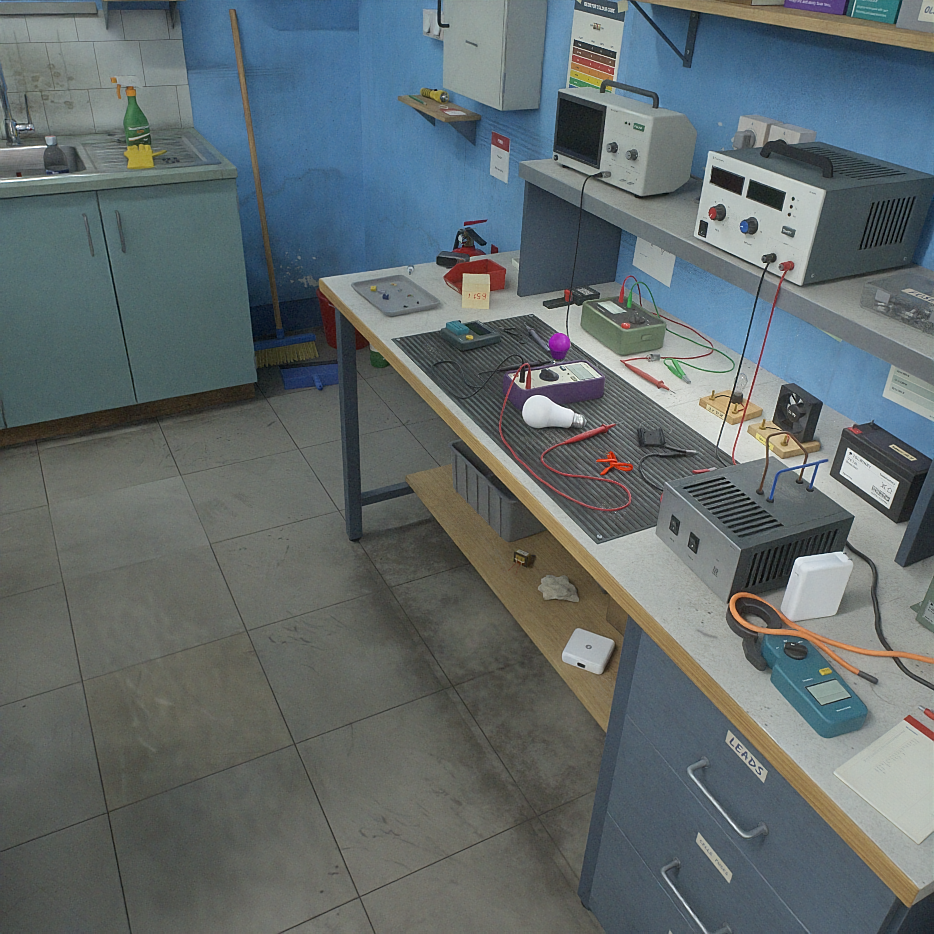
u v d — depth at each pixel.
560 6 2.194
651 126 1.644
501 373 1.767
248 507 2.729
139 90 3.099
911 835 0.905
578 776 1.931
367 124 3.484
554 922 1.651
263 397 3.331
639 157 1.690
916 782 0.961
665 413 1.653
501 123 2.572
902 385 1.552
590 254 2.155
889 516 1.391
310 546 2.578
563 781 1.919
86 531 2.598
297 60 3.302
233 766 1.920
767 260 1.363
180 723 2.012
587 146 1.815
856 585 1.250
